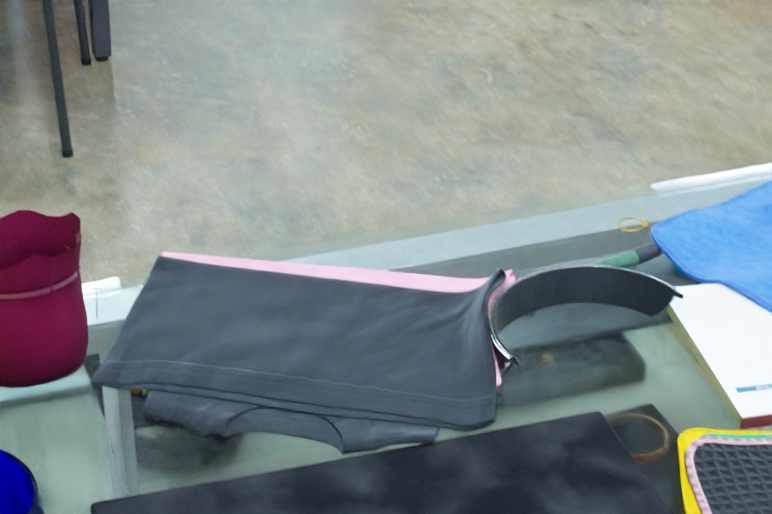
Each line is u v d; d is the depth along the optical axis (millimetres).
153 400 899
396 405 899
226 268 1014
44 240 912
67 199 2973
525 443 871
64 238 911
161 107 3315
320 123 3269
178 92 3379
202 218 2925
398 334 957
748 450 870
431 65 3529
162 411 890
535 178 3092
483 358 917
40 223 907
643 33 3723
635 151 3202
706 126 3311
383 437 871
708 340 961
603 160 3165
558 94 3420
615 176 3109
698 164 3163
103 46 3484
